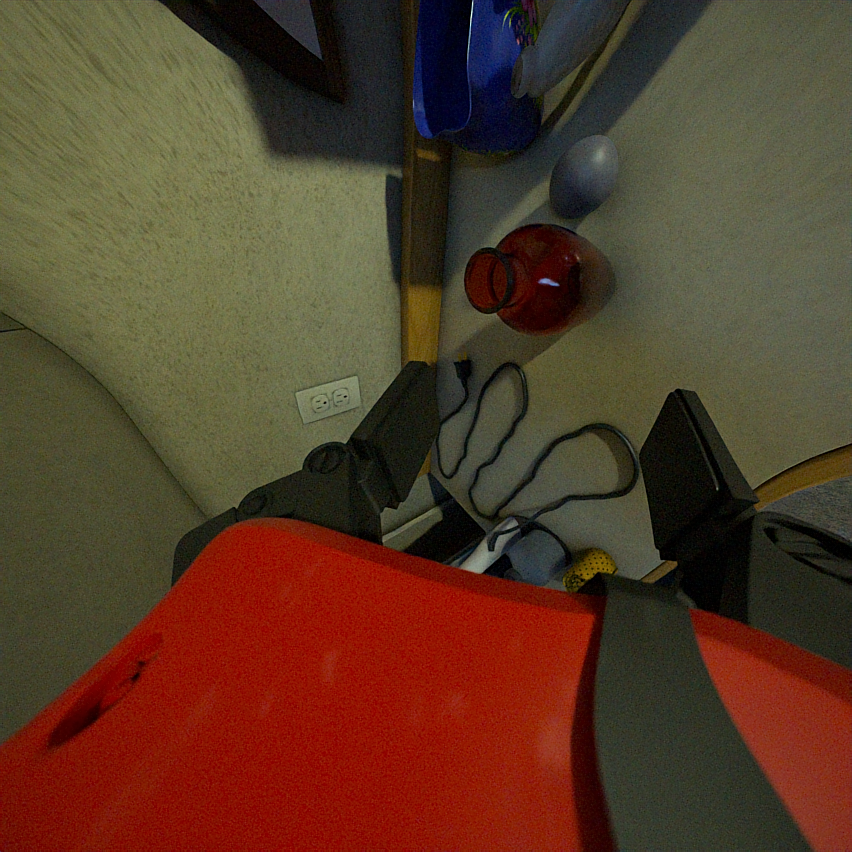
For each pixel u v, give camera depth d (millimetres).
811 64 130
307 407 459
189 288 263
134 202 203
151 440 317
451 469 659
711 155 149
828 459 152
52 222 193
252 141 222
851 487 586
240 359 353
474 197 333
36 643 150
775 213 139
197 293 272
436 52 188
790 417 156
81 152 186
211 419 367
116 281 220
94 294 217
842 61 127
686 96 151
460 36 188
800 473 161
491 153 231
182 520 336
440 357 541
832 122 128
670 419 66
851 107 126
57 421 195
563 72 150
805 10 131
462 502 669
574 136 201
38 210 189
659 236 186
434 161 320
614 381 279
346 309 413
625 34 166
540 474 421
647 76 161
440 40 184
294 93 221
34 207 188
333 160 275
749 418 175
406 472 82
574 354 309
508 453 469
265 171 242
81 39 176
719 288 166
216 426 377
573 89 190
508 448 465
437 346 531
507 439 452
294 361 407
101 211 198
